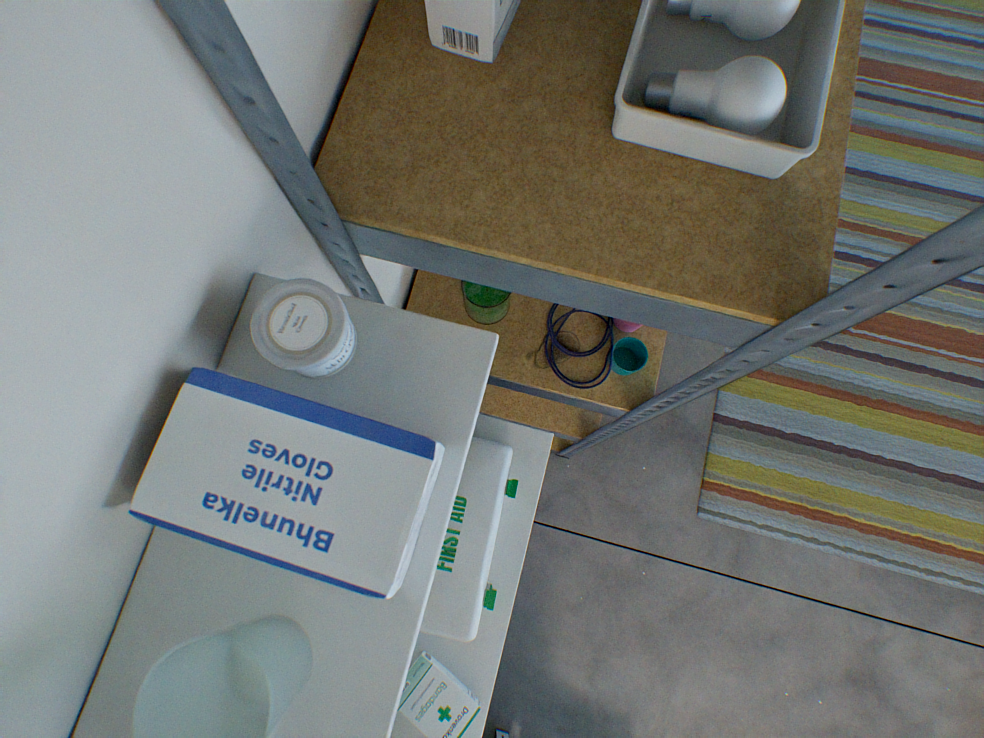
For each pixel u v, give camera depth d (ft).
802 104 1.460
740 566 5.529
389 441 1.081
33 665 0.986
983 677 5.274
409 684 2.405
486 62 1.582
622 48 1.591
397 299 2.880
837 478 5.708
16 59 0.691
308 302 1.195
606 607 5.447
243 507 1.054
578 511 5.667
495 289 2.837
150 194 0.973
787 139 1.482
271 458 1.076
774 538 5.590
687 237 1.447
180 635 1.181
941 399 5.897
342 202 1.479
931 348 6.032
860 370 5.980
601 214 1.465
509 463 2.508
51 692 1.051
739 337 1.545
